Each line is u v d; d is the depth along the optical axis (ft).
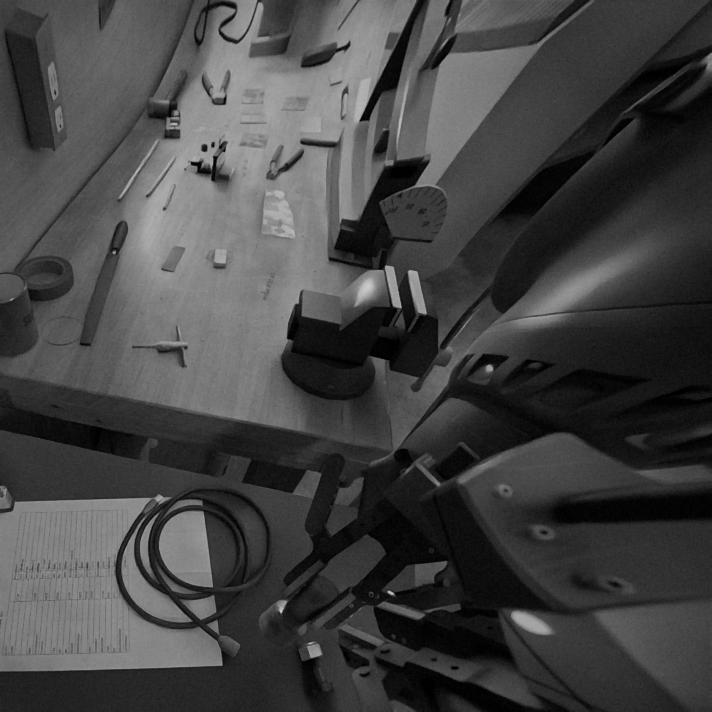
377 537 0.897
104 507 1.804
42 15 2.487
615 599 0.363
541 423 0.703
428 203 2.358
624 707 0.405
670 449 0.685
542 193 8.654
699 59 8.035
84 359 2.217
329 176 3.382
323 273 2.628
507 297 0.884
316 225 2.972
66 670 1.471
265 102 4.304
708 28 7.856
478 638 0.562
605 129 7.749
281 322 2.362
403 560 0.848
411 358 1.848
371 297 1.719
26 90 2.269
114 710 1.407
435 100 5.438
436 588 0.826
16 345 2.181
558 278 0.750
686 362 0.636
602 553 0.375
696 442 0.681
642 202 0.747
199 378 2.141
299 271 2.632
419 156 2.279
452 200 6.087
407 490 0.633
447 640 0.644
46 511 1.796
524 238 0.838
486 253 7.967
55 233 2.882
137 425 2.389
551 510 0.386
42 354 2.237
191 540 1.722
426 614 0.705
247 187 3.293
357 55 4.506
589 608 0.360
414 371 1.901
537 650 0.422
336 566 1.664
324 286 2.552
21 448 1.973
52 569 1.662
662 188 0.740
